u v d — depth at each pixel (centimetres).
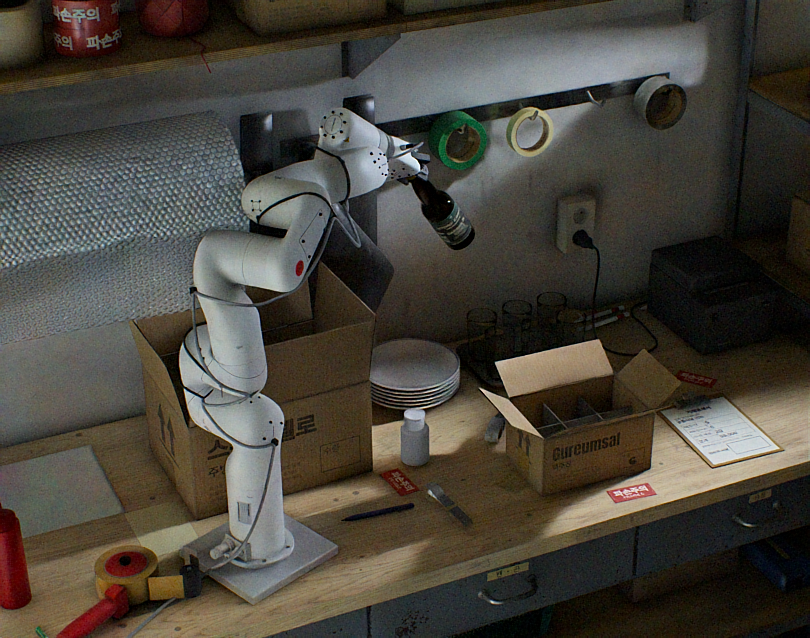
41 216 265.4
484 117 332.3
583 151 347.6
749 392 333.7
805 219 354.8
